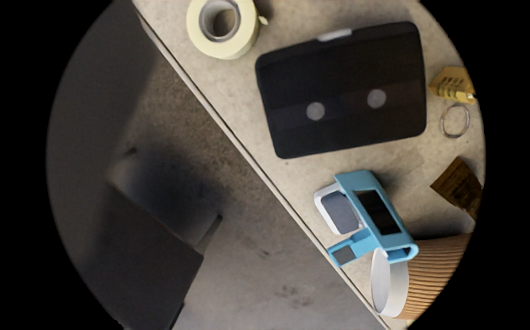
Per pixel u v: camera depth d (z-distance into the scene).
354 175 0.177
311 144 0.146
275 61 0.128
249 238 1.177
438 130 0.153
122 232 0.697
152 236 0.771
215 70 0.167
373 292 0.195
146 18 0.157
